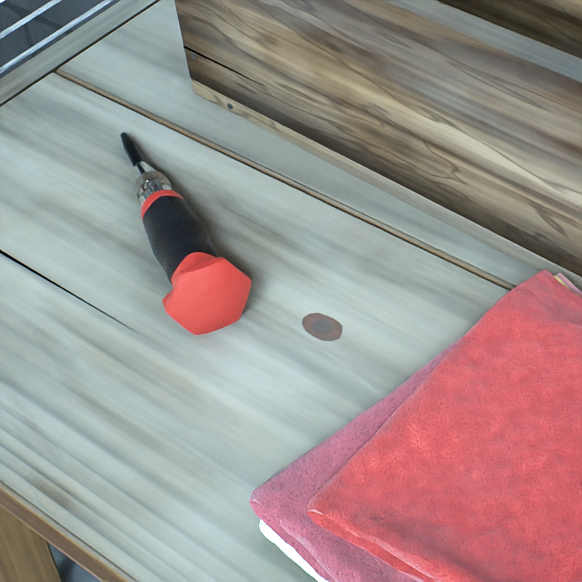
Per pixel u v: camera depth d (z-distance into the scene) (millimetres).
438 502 520
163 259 652
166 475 580
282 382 613
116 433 600
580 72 569
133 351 635
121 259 683
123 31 834
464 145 637
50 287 673
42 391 622
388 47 638
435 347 620
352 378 611
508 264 655
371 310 641
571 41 732
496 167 630
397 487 524
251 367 621
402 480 527
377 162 692
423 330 628
